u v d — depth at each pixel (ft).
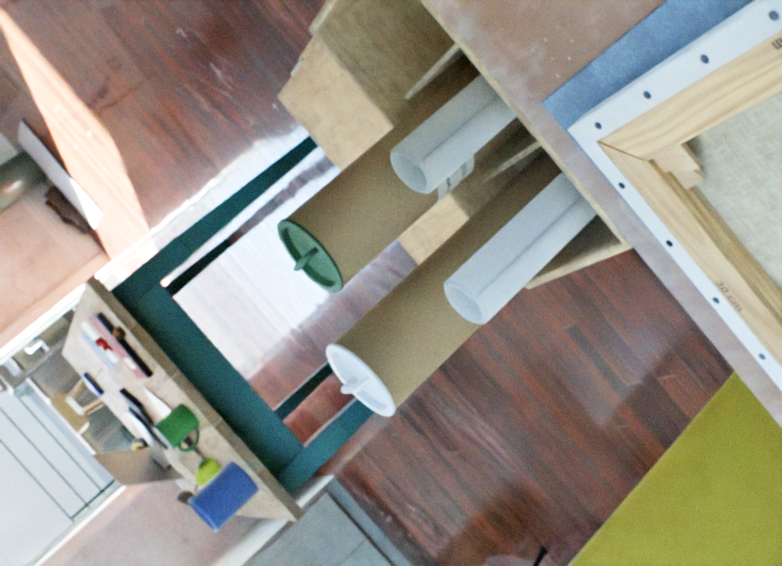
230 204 9.298
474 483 12.952
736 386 4.190
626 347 8.118
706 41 1.841
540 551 12.660
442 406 11.966
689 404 7.994
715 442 4.066
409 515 16.264
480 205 3.501
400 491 15.706
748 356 2.514
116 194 16.293
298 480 9.032
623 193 2.311
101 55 12.501
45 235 19.554
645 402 8.473
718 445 4.060
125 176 15.237
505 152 3.568
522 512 12.380
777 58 1.753
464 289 2.848
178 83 11.285
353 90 4.948
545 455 10.721
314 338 13.773
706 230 2.202
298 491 19.215
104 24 11.737
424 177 2.997
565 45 2.250
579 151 2.466
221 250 13.644
